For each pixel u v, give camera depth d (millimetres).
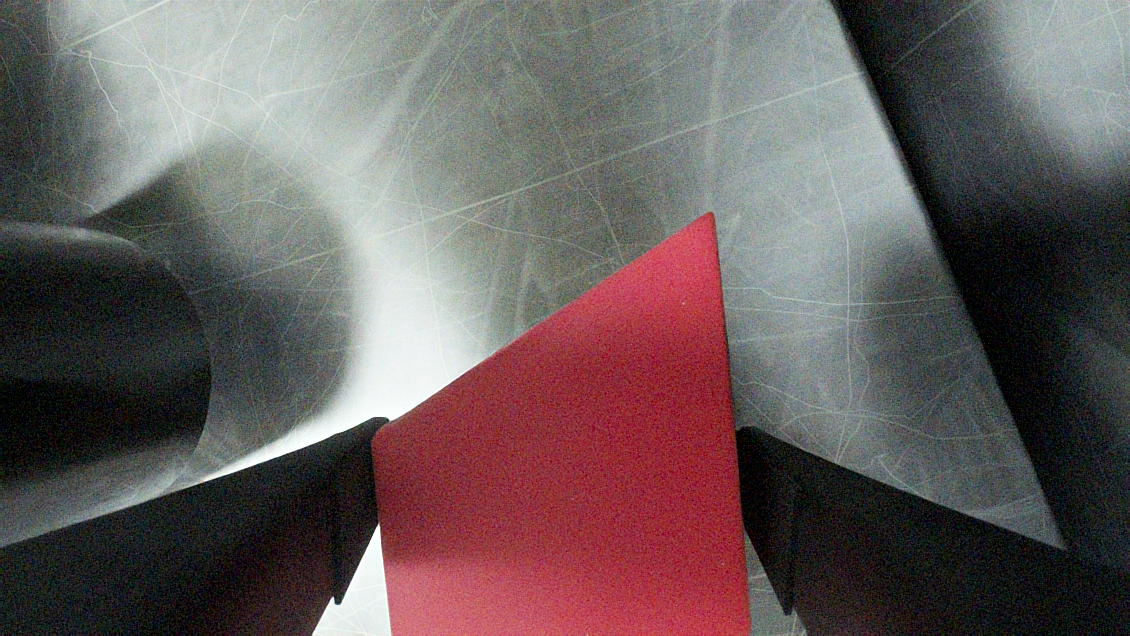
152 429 143
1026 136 129
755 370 154
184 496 82
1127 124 103
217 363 169
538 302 159
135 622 55
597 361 104
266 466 95
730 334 154
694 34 153
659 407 103
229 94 167
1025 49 119
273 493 85
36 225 140
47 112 173
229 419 169
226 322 169
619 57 155
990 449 149
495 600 107
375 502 115
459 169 161
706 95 153
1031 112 124
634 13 155
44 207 174
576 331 104
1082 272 129
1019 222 143
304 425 167
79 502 132
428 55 161
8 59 174
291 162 165
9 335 112
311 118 165
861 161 150
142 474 147
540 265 159
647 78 155
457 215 161
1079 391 147
